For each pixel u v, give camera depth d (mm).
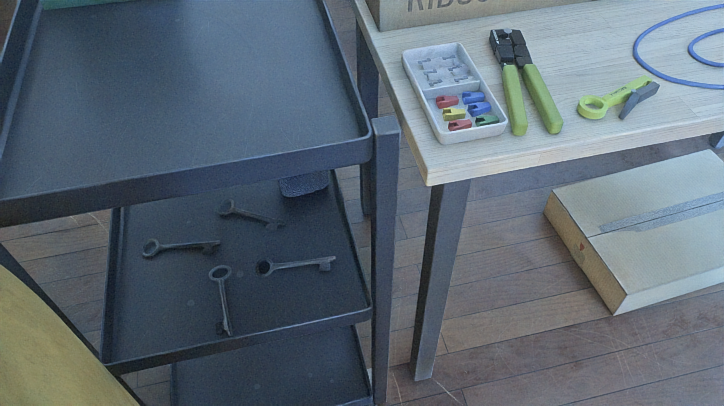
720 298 1339
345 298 840
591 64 735
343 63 617
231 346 777
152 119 603
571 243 1412
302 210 953
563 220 1423
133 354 787
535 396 1193
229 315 817
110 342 792
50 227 1518
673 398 1185
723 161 1635
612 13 814
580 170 1622
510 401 1187
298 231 924
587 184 1454
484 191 1575
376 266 706
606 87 703
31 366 278
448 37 781
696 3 828
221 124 596
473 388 1207
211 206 963
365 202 1473
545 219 1506
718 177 1461
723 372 1220
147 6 755
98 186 497
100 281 1402
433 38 781
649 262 1291
